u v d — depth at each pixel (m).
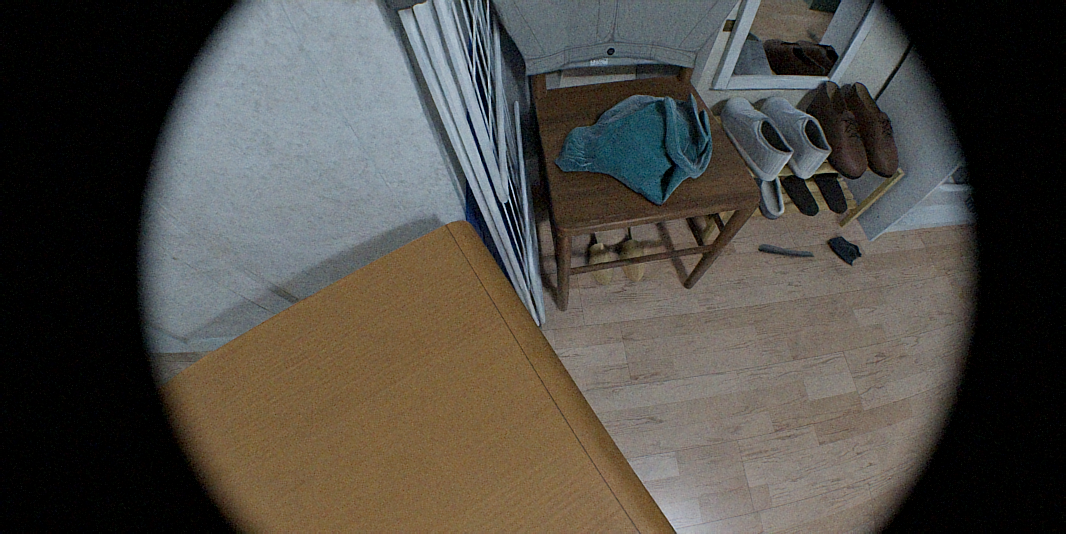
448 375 0.246
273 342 0.256
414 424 0.231
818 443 0.887
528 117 0.906
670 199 0.693
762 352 1.003
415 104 0.343
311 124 0.352
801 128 0.869
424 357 0.252
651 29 0.732
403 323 0.263
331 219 0.497
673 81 0.855
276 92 0.311
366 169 0.422
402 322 0.263
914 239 1.170
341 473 0.217
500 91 0.603
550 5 0.654
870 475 0.838
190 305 0.679
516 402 0.238
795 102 1.064
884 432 0.887
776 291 1.088
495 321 0.263
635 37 0.742
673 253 0.869
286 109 0.330
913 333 1.013
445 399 0.239
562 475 0.218
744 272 1.118
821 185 1.138
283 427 0.228
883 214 1.090
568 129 0.780
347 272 0.638
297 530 0.199
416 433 0.229
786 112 0.923
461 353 0.253
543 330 1.041
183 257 0.509
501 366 0.248
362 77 0.308
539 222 1.209
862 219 1.184
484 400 0.238
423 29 0.255
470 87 0.323
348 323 0.263
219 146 0.350
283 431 0.227
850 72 0.962
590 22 0.698
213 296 0.641
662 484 0.859
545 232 1.191
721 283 1.102
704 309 1.065
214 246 0.508
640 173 0.675
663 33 0.740
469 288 0.275
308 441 0.225
